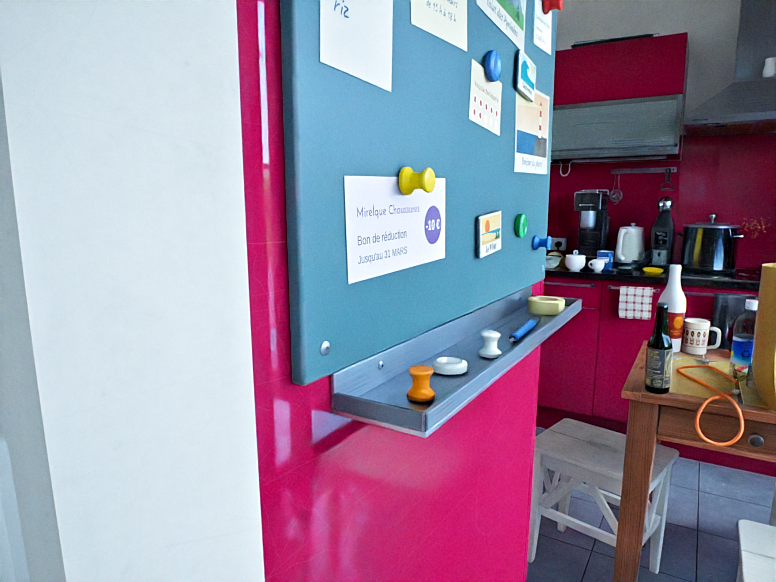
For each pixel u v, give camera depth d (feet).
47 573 0.646
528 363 2.583
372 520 1.385
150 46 0.648
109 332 0.639
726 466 7.905
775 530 4.012
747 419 3.950
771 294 3.710
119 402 0.658
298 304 1.000
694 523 6.528
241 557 0.873
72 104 0.575
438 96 1.401
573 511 6.847
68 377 0.600
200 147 0.728
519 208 2.099
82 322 0.609
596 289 8.389
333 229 1.058
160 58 0.662
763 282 3.803
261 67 0.901
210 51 0.726
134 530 0.692
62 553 0.610
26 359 0.578
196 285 0.745
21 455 0.629
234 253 0.801
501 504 2.415
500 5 1.722
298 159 0.951
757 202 8.543
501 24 1.745
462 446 1.907
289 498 1.077
